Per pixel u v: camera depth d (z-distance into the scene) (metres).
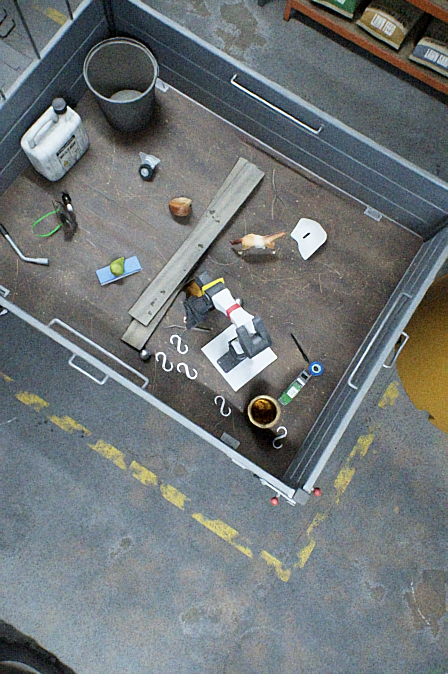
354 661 2.180
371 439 2.377
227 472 2.320
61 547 2.229
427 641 2.208
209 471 2.318
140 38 1.954
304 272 1.958
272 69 2.780
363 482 2.334
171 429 2.351
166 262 1.946
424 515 2.314
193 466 2.320
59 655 2.144
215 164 2.042
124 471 2.304
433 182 1.707
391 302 1.895
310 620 2.206
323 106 2.744
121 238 1.960
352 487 2.328
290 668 2.165
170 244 1.962
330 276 1.959
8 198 1.977
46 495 2.271
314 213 2.012
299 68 2.787
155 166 2.030
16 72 1.871
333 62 2.803
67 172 2.010
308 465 1.575
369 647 2.194
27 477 2.285
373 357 1.635
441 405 2.177
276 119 1.891
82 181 2.004
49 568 2.210
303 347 1.895
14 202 1.974
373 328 1.908
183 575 2.223
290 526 2.281
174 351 1.873
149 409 2.367
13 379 2.374
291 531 2.277
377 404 2.413
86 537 2.241
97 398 2.369
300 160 2.025
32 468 2.293
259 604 2.210
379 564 2.263
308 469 1.546
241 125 2.053
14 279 1.909
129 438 2.336
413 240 2.003
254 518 2.283
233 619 2.195
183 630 2.179
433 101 2.773
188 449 2.335
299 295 1.938
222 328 1.899
